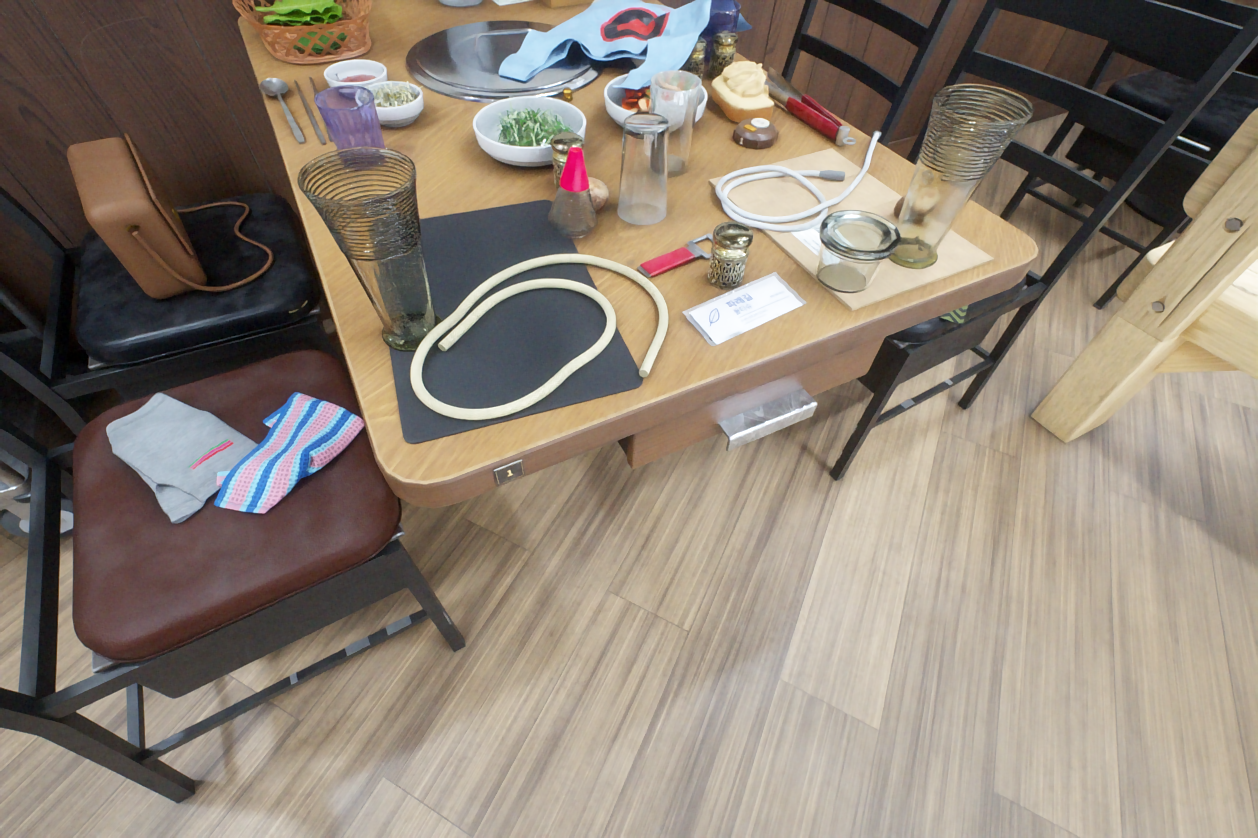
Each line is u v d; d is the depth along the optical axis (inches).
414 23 45.08
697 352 23.52
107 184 36.93
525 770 39.25
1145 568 49.79
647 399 21.86
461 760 39.53
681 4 60.26
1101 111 42.08
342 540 29.55
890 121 54.32
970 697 42.94
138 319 39.15
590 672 43.13
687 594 47.01
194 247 44.29
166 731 40.45
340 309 24.58
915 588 47.94
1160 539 51.55
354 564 30.34
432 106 36.60
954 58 82.91
